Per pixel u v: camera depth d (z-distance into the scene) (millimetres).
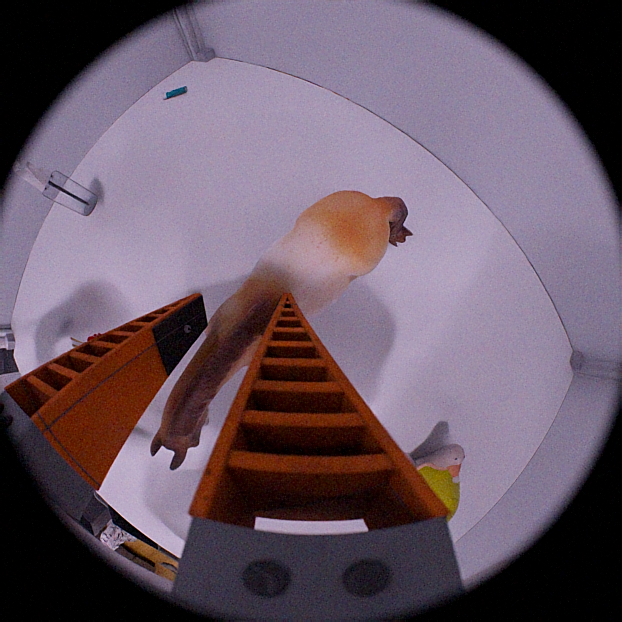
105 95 167
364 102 234
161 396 221
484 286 238
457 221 240
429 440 228
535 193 159
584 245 130
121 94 195
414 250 236
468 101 135
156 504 211
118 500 207
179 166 233
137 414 55
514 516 166
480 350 234
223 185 233
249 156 235
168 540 206
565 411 219
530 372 236
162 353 72
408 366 231
